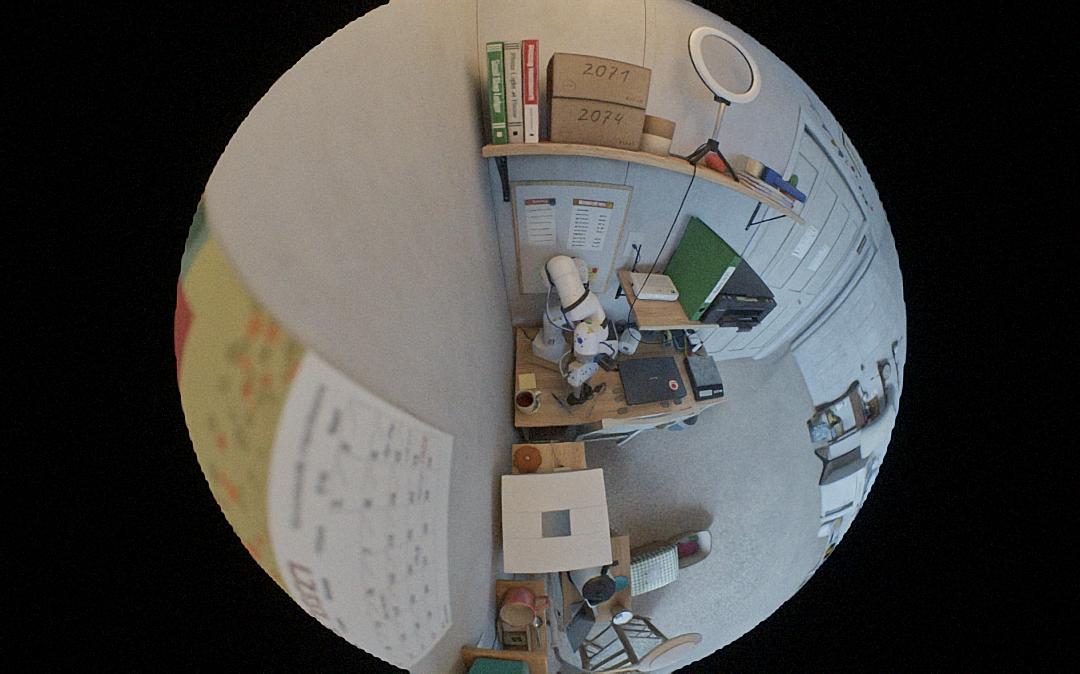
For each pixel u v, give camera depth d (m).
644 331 1.098
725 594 0.474
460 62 0.182
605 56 0.253
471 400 0.380
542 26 0.184
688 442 1.385
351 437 0.097
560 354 1.005
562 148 0.344
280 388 0.055
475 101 0.307
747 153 0.386
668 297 0.705
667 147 0.358
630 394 0.894
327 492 0.065
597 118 0.305
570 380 0.648
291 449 0.053
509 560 0.338
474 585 0.212
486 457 0.444
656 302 0.719
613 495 1.208
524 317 1.108
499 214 0.656
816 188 0.358
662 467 1.292
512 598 0.256
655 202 0.611
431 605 0.093
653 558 0.726
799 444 1.133
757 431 1.337
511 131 0.331
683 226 0.676
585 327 0.594
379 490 0.108
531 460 0.664
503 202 0.622
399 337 0.173
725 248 0.461
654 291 0.705
